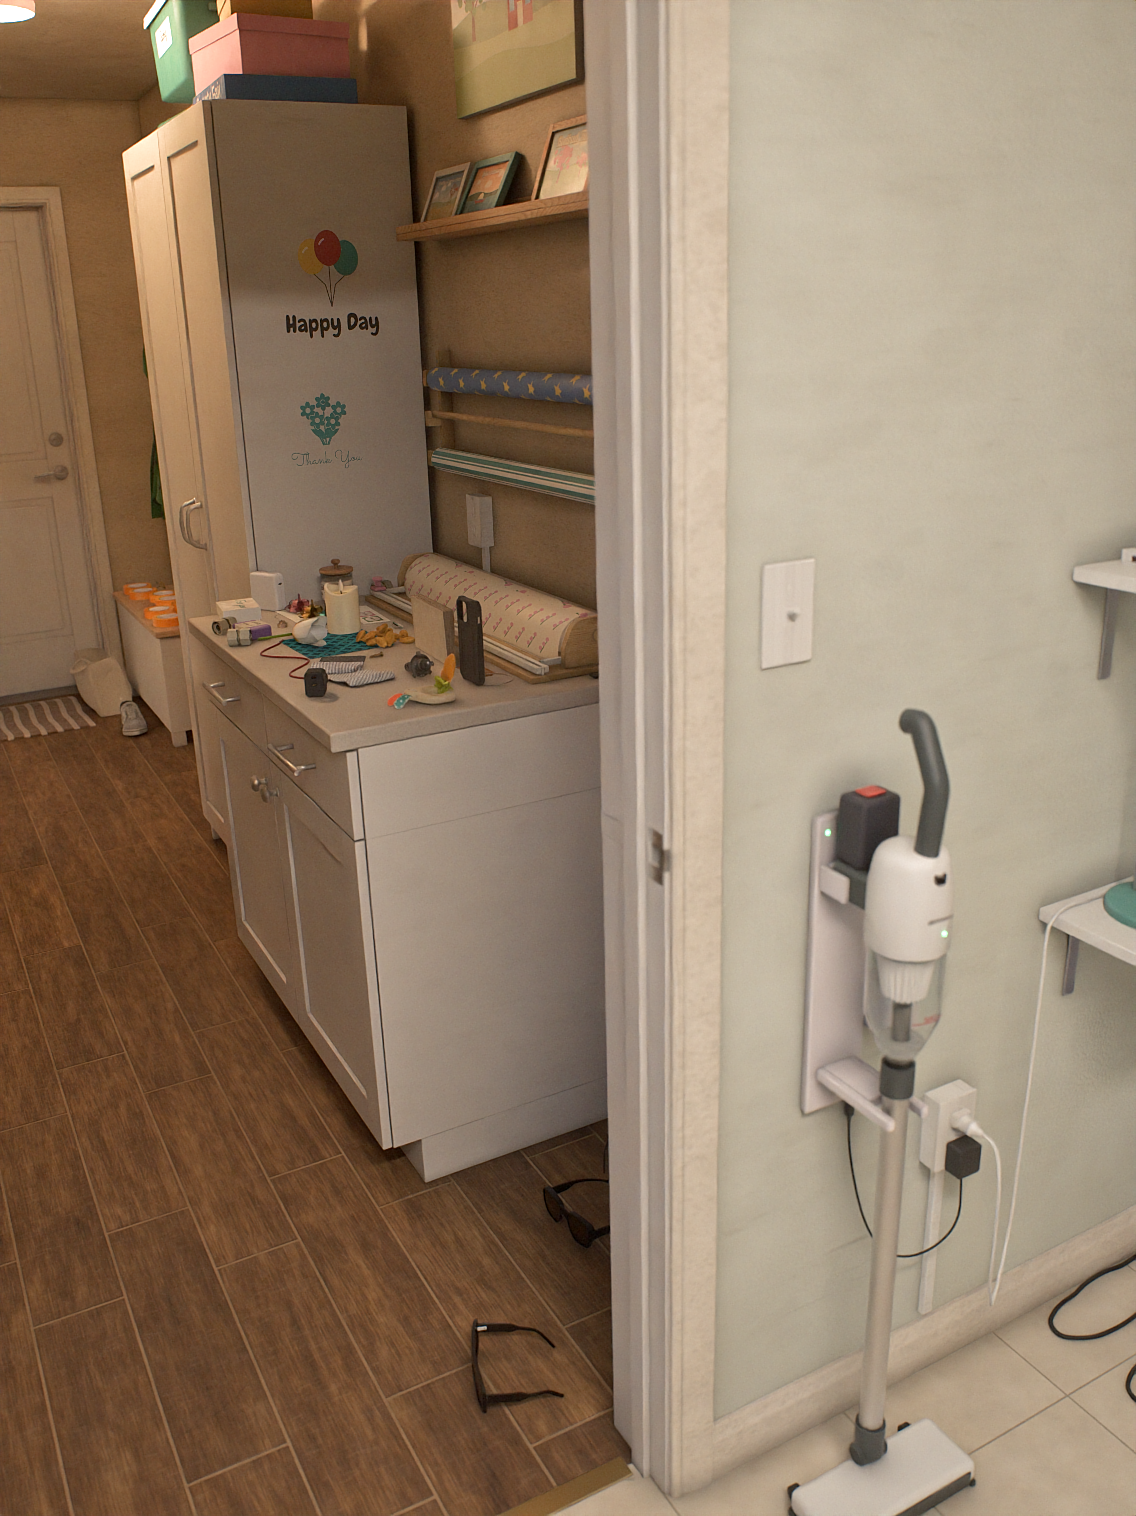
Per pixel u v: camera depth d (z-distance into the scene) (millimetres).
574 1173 2400
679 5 1136
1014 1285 1984
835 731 1484
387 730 2091
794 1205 1684
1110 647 1678
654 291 1231
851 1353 1838
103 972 3197
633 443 1296
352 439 2970
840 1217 1738
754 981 1532
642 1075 1539
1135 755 1776
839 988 1589
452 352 2883
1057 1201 1996
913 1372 1911
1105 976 1888
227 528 3084
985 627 1559
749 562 1358
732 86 1195
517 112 2429
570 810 2311
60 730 5112
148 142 3084
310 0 2767
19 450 5365
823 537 1397
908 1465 1701
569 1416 1861
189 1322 2057
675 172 1181
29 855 3922
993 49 1330
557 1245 2213
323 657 2491
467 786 2193
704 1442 1708
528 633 2448
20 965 3242
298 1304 2092
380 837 2139
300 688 2302
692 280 1219
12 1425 1861
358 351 2920
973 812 1641
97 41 4006
